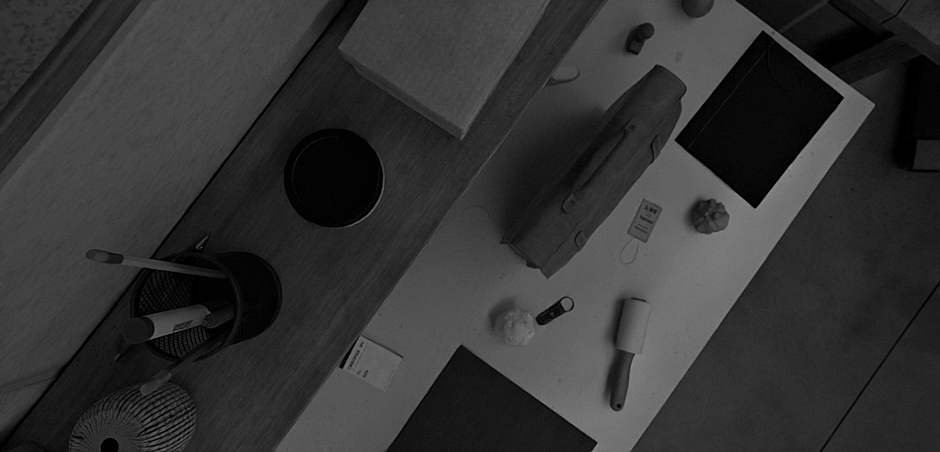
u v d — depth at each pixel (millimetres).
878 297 1910
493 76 443
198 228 496
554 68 510
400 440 1059
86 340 495
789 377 1892
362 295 497
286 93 502
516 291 1080
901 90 1940
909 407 1898
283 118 501
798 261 1908
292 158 471
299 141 501
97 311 478
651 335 1083
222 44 390
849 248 1914
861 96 1113
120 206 408
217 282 491
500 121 506
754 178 1099
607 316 1083
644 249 1090
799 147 1104
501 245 1083
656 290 1087
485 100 462
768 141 1103
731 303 1090
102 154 355
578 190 792
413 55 442
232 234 496
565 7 512
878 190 1924
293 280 496
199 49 372
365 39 442
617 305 1084
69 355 486
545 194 854
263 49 440
